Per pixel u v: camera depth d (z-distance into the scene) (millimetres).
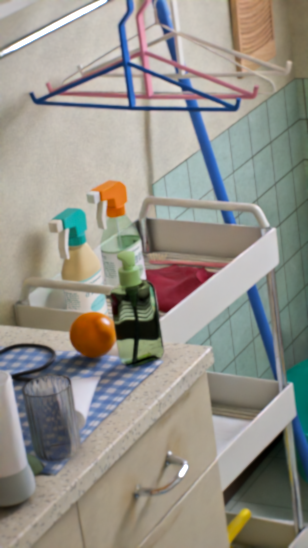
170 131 3171
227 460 2802
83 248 2687
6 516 1996
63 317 2659
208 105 3311
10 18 2647
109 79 2946
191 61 3231
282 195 3672
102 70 2573
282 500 3501
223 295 2736
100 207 2760
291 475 3059
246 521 3072
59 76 2793
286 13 3628
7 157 2667
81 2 2842
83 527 2106
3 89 2643
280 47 3611
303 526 3119
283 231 3690
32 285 2676
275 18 3577
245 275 2799
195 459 2386
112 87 2958
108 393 2281
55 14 2768
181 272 2886
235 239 2933
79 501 2092
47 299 2783
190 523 2386
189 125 3242
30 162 2730
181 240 2997
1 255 2670
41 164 2761
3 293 2683
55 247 2819
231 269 2752
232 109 2479
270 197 3613
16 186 2696
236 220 3464
